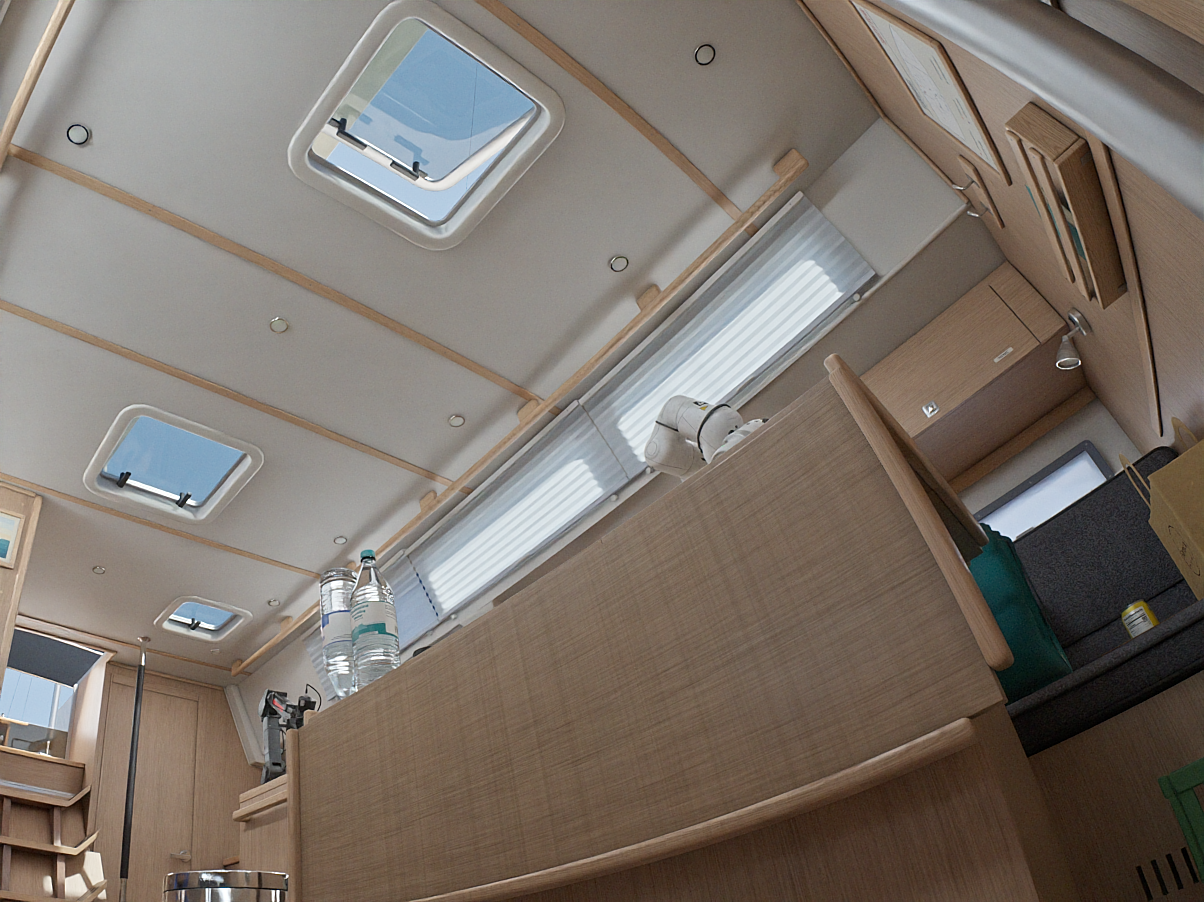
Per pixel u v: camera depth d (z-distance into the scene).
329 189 1.838
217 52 1.553
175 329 2.213
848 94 1.541
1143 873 0.621
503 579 2.770
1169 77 0.341
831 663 0.559
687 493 0.770
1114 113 0.390
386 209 1.891
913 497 0.520
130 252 1.988
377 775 1.083
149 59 1.558
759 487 0.687
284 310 2.167
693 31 1.468
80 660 7.061
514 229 1.945
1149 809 0.618
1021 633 0.924
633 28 1.479
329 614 1.445
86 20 1.472
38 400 2.432
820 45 1.449
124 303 2.128
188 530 3.047
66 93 1.610
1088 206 0.700
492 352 2.306
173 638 3.832
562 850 0.744
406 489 2.858
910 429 1.637
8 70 1.550
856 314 1.720
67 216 1.885
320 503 2.917
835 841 0.538
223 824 3.831
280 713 2.629
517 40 1.524
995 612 0.982
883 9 0.955
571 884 0.778
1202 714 0.593
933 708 0.463
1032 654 0.895
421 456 2.704
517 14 1.474
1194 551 0.745
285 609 3.593
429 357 2.322
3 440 2.586
